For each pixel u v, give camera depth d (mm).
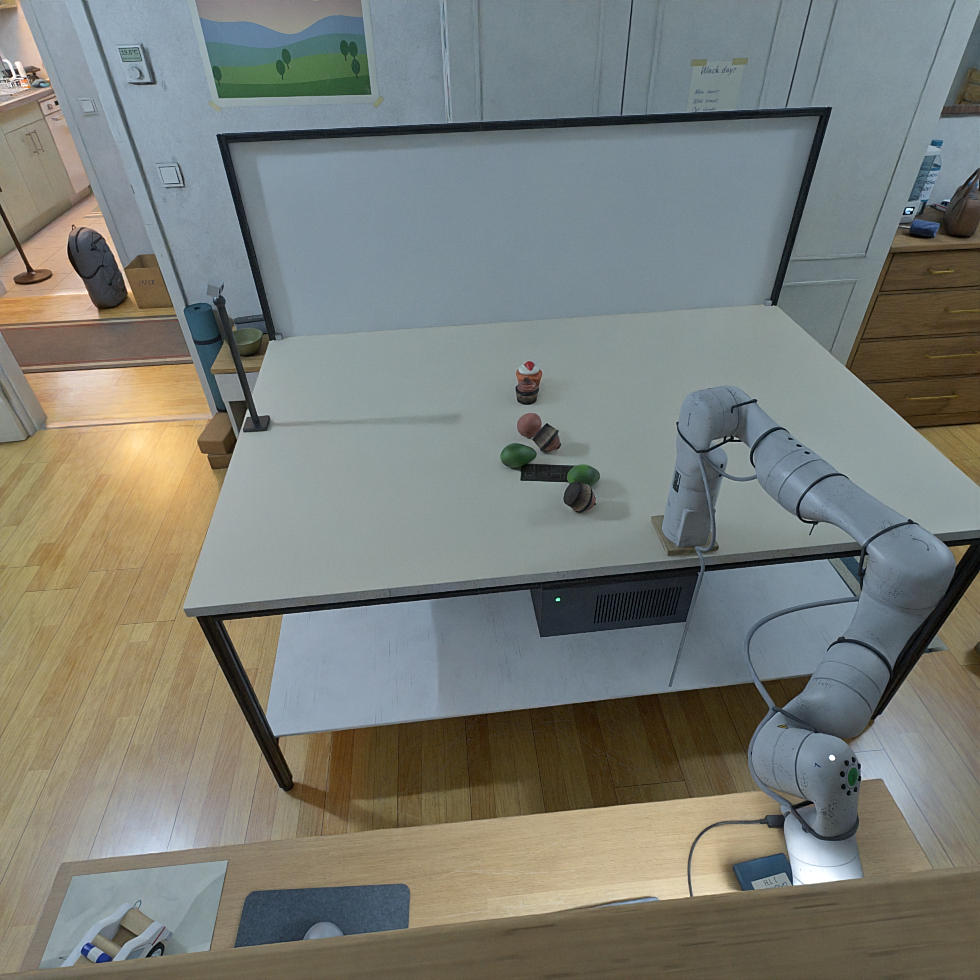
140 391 3345
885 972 95
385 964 97
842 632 1797
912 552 796
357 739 1821
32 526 2548
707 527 1261
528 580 1270
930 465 1499
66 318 4066
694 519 1243
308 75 2250
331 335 2085
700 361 1904
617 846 896
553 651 1766
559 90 1824
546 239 1978
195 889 864
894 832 903
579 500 1354
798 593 1909
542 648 1775
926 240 2394
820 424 1638
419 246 1947
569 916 102
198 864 888
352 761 1771
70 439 3015
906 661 1659
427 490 1464
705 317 2134
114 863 892
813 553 1319
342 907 842
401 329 2109
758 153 1889
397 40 2211
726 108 1892
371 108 2332
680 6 1724
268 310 2000
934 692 1901
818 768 645
